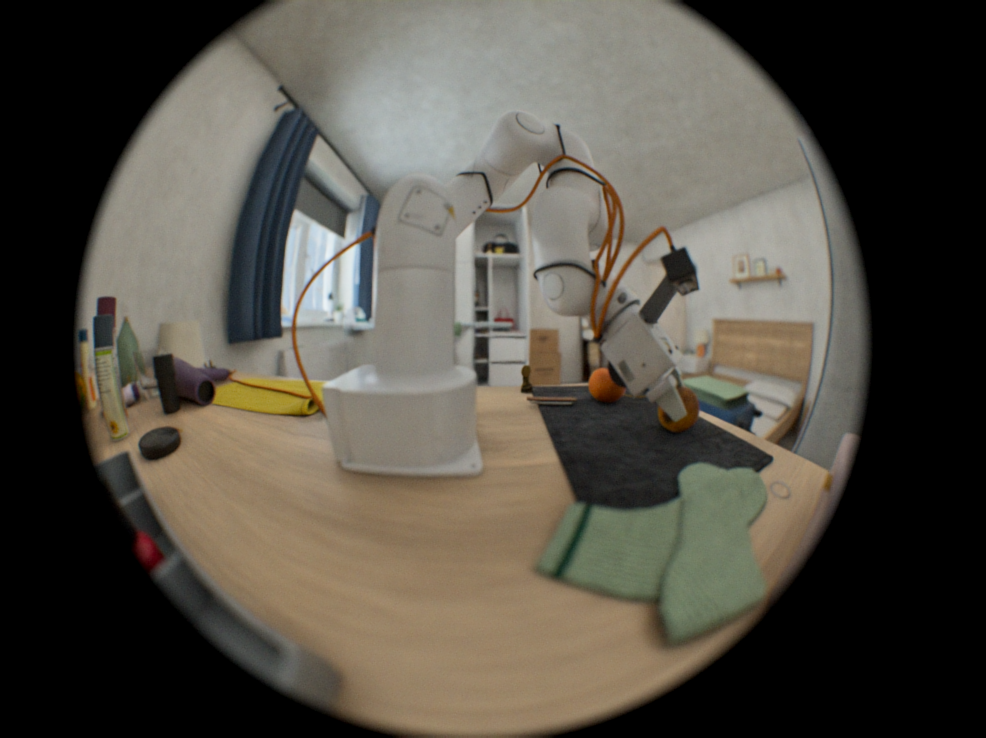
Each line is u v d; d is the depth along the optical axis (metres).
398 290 0.176
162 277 0.239
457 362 2.686
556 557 0.080
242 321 0.640
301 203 1.151
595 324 0.238
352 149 1.266
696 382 0.838
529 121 0.191
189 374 0.180
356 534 0.095
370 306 2.054
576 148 0.220
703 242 1.748
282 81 0.344
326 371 1.398
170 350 0.251
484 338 3.244
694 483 0.094
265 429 0.194
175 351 0.268
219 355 0.585
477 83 0.767
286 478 0.127
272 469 0.131
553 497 0.137
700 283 1.945
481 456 0.201
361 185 1.781
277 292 0.895
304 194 1.153
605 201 0.230
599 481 0.141
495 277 3.165
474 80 0.741
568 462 0.175
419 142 1.343
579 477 0.151
